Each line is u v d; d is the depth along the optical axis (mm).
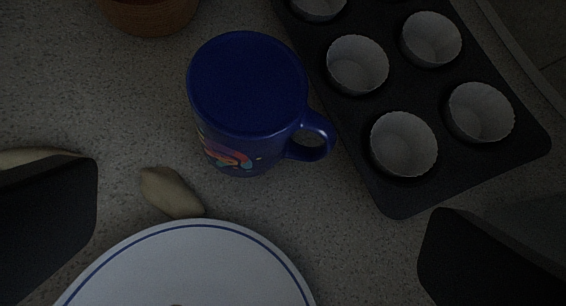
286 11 319
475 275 65
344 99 297
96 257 251
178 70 311
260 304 250
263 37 217
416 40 361
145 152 282
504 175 326
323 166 302
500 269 60
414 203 273
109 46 309
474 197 314
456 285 70
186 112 299
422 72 319
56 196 62
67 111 283
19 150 254
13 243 55
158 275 245
